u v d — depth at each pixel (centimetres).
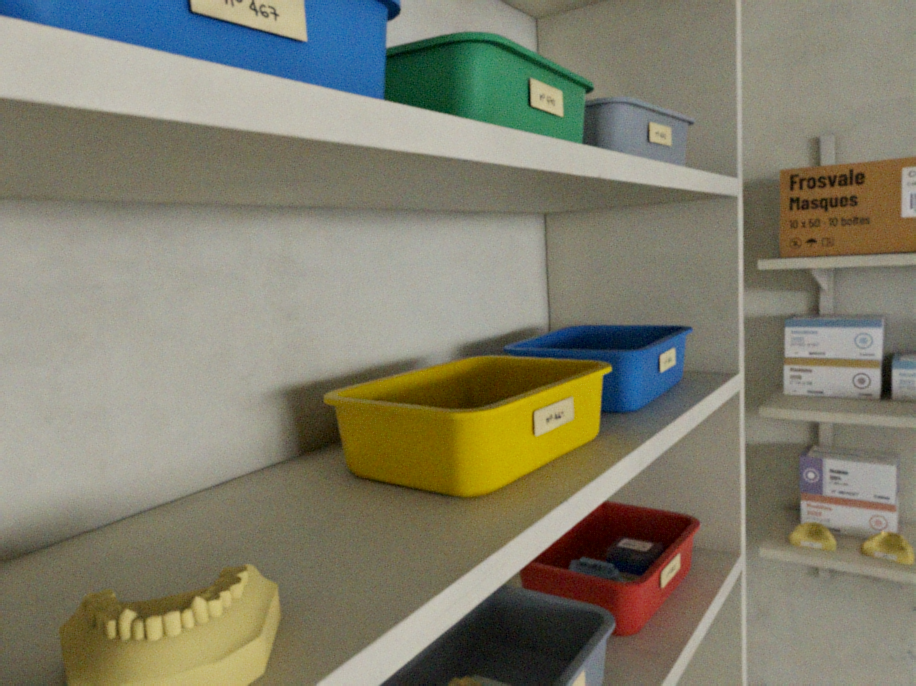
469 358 59.2
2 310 36.2
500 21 75.9
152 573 34.0
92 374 40.1
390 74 39.9
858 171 114.8
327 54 28.9
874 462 129.5
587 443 51.9
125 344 41.7
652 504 82.6
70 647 24.6
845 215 116.6
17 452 36.9
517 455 43.6
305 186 38.5
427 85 39.0
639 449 50.2
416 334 64.9
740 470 76.6
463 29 70.1
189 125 20.1
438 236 67.4
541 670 58.3
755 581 155.0
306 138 23.5
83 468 39.8
